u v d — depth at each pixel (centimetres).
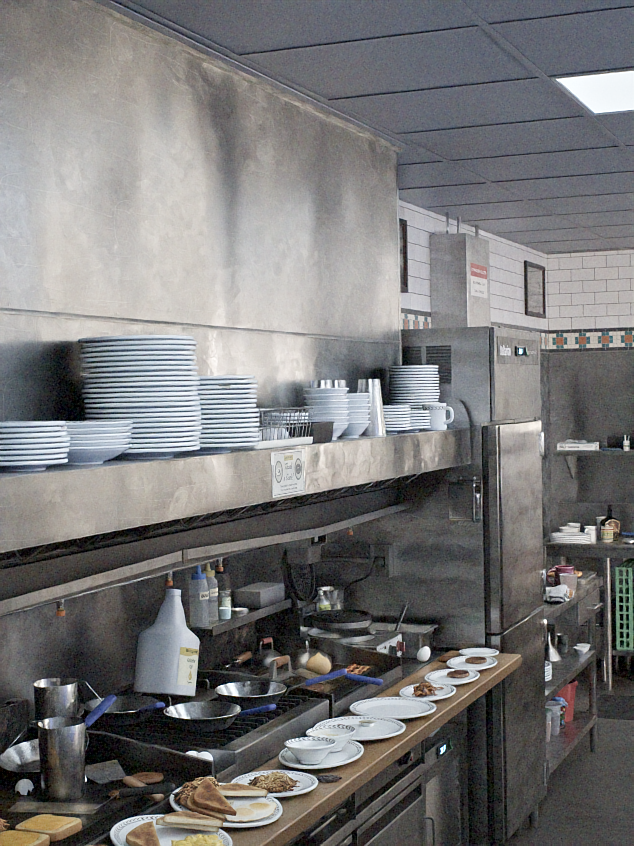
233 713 370.7
